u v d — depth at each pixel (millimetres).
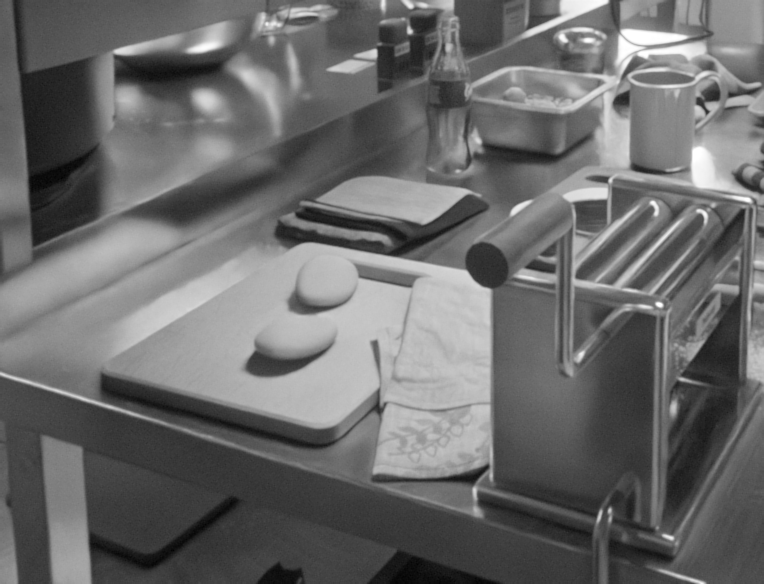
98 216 992
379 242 1066
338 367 830
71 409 819
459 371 842
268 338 824
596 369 649
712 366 822
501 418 682
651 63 1641
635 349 637
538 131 1347
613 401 648
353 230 1086
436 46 1674
